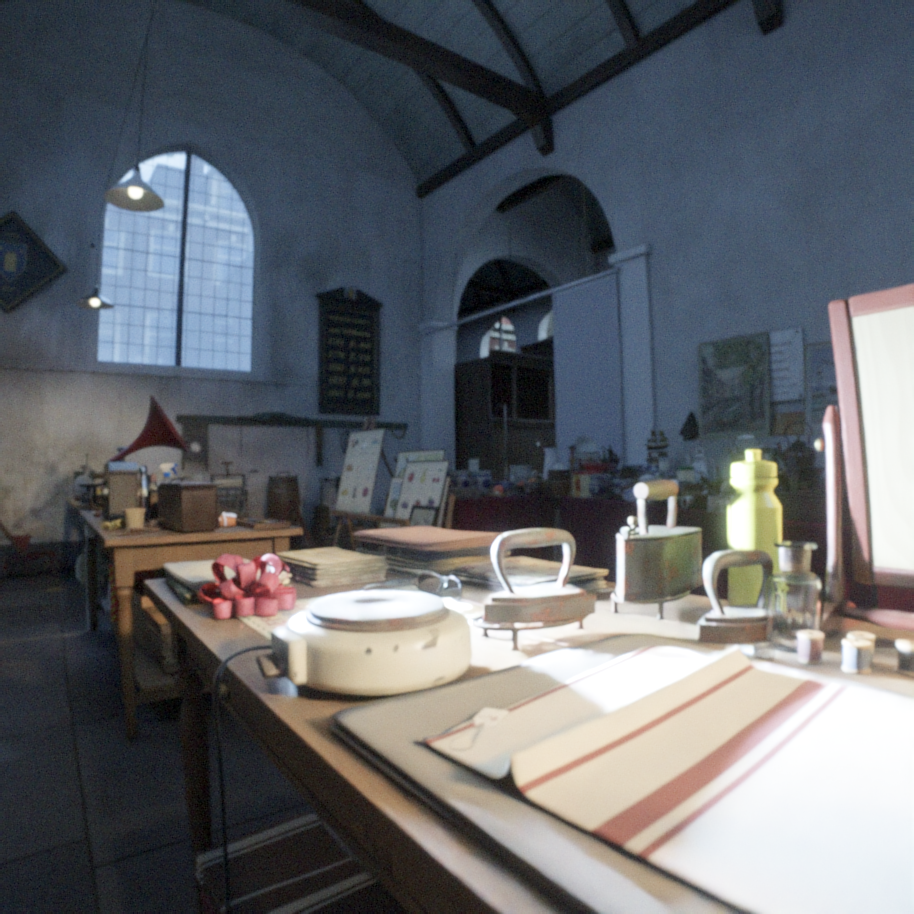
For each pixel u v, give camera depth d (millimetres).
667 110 5178
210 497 2234
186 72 6570
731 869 269
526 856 296
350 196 7888
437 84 7105
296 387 7401
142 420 6309
